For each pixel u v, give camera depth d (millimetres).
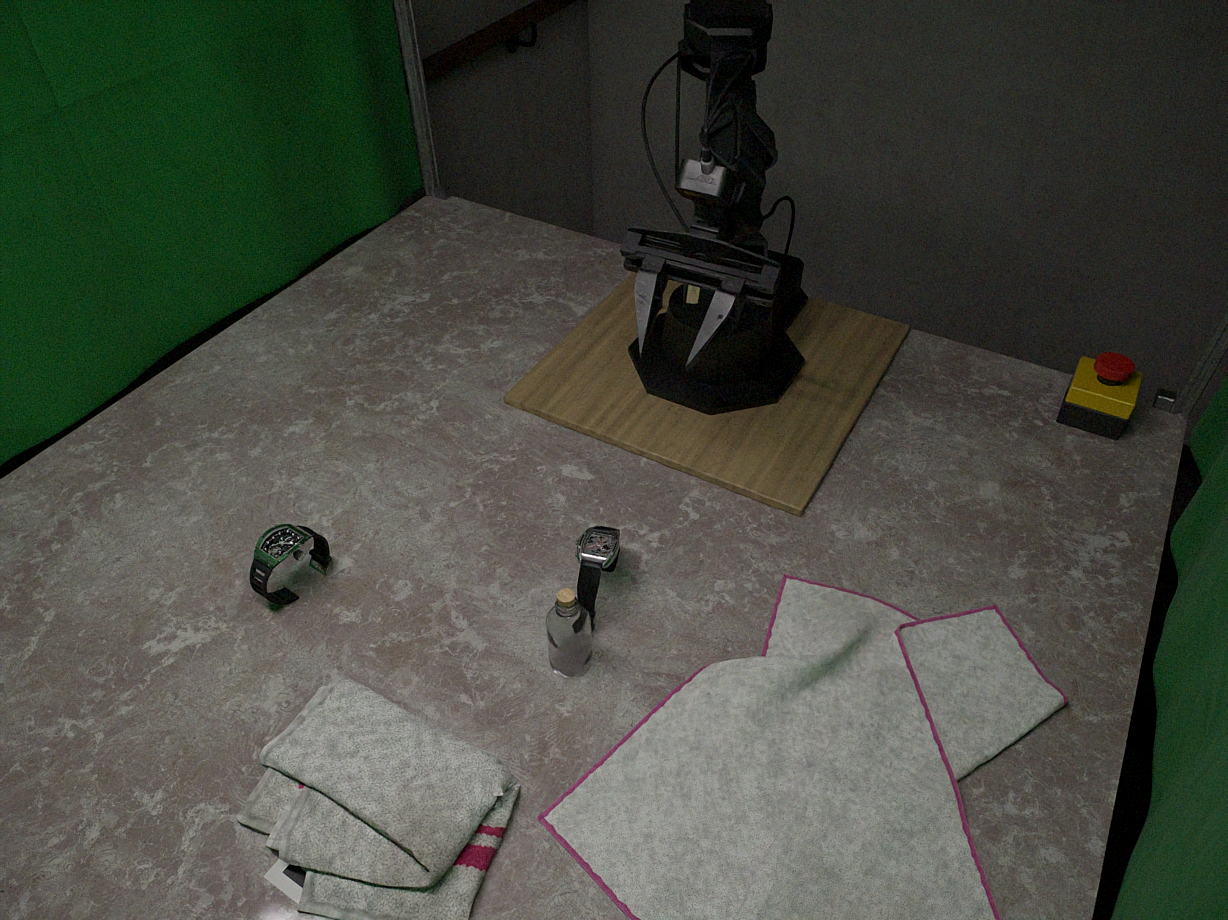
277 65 1153
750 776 740
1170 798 668
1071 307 2145
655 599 875
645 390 1085
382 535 940
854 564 903
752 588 883
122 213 1052
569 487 987
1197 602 752
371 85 1297
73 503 981
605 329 1177
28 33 894
